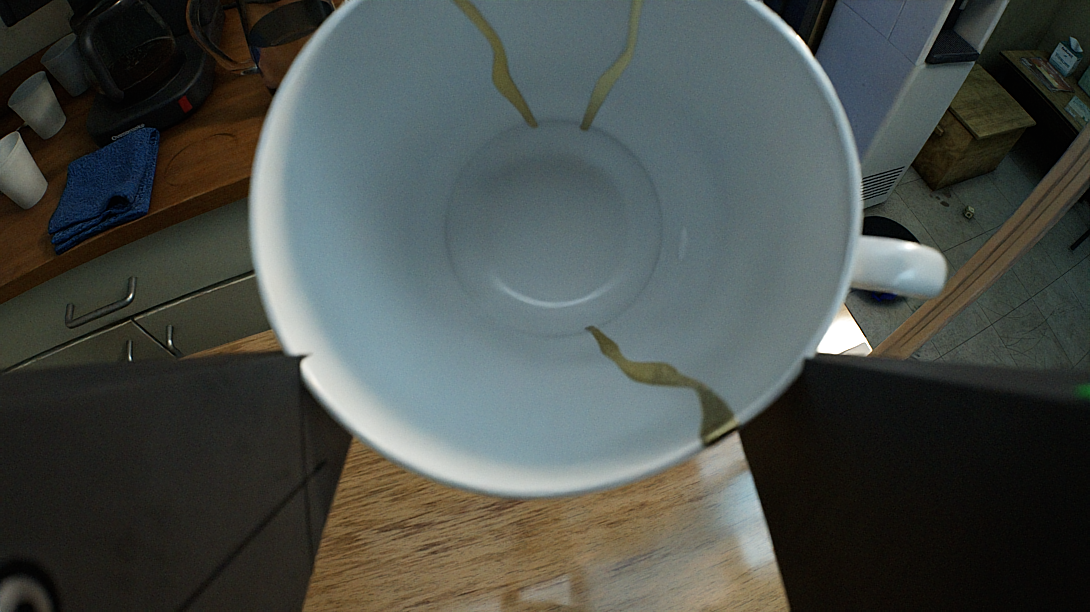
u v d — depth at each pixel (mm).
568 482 73
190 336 730
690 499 387
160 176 539
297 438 69
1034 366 1323
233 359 61
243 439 55
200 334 737
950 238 1577
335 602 344
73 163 517
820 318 68
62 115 609
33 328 559
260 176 69
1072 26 1487
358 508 381
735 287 96
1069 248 1583
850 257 66
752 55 71
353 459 401
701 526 376
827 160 68
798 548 65
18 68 612
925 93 1139
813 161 71
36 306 534
